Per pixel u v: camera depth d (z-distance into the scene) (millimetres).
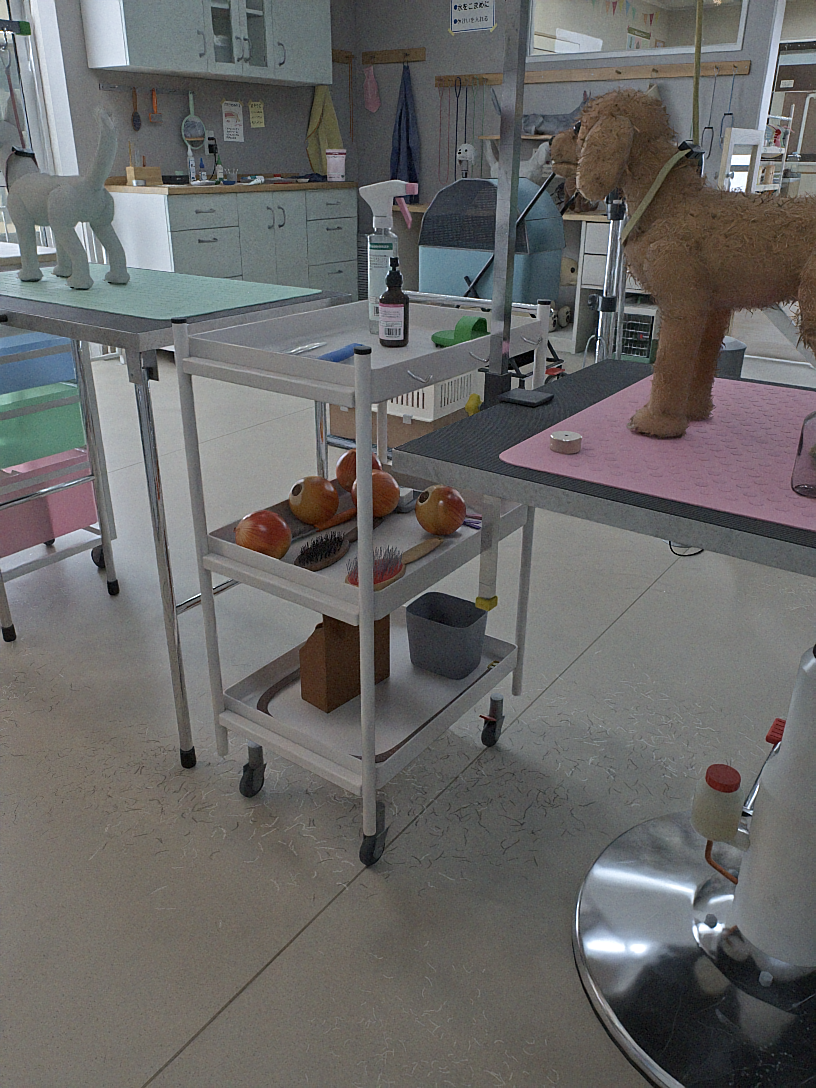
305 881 1296
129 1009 1101
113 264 1550
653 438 935
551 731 1637
